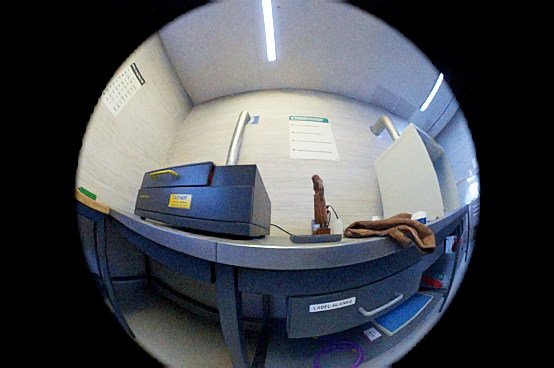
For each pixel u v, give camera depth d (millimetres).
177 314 528
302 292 185
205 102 1529
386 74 728
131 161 658
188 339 294
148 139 851
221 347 352
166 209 292
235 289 196
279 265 177
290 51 863
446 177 372
